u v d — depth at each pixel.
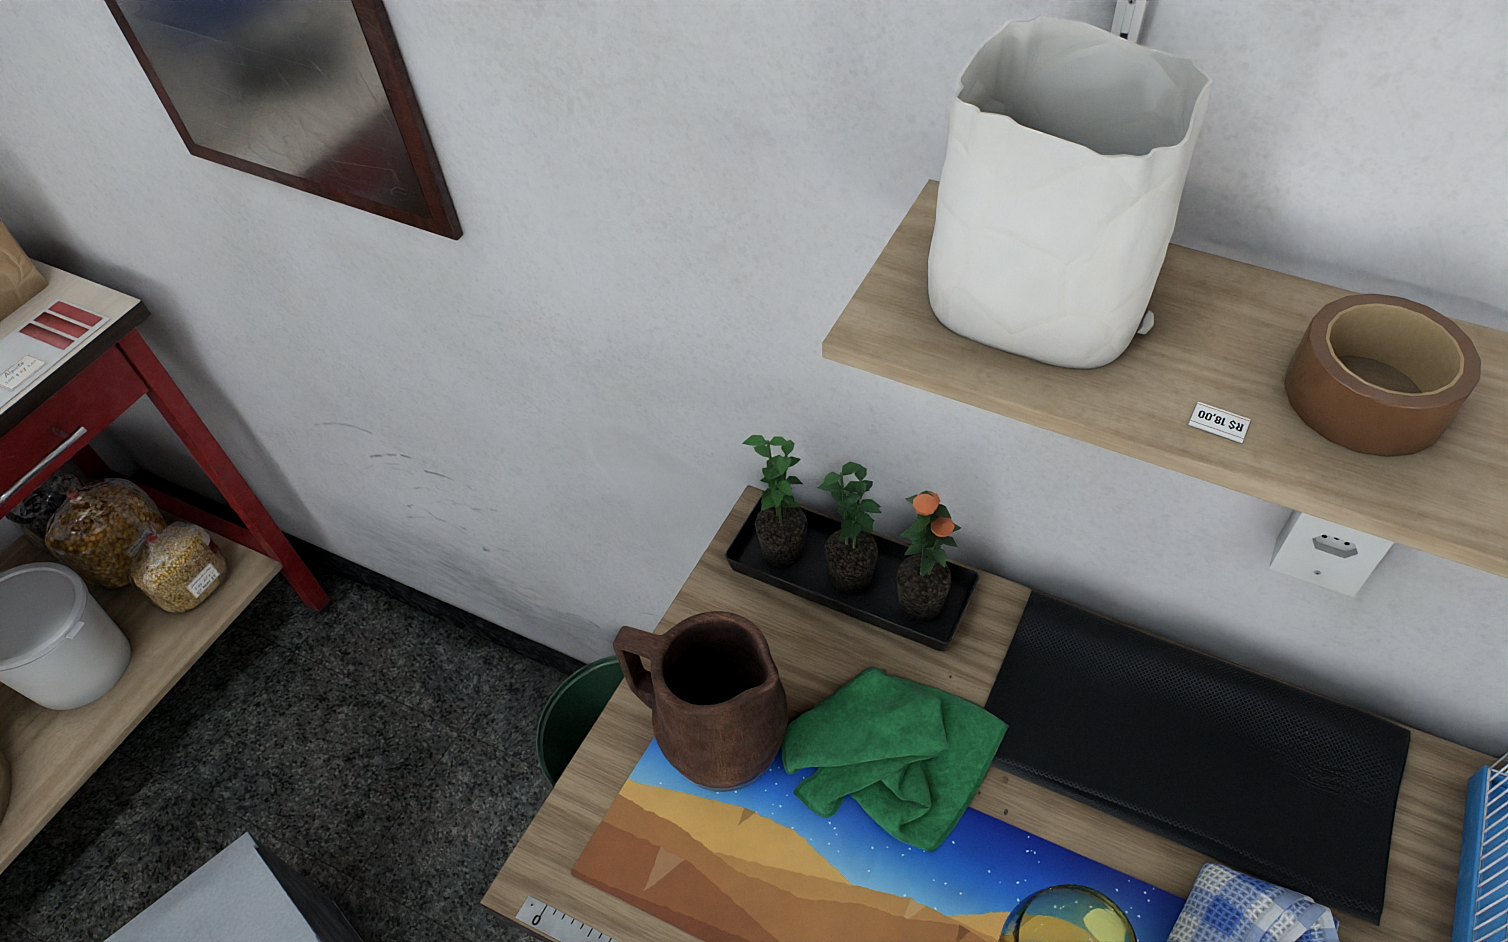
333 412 1.717
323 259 1.377
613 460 1.440
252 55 1.105
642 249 1.090
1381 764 1.066
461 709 2.104
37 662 1.767
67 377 1.523
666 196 1.018
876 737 1.060
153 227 1.514
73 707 1.895
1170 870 1.008
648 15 0.870
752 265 1.037
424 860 1.924
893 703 1.086
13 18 1.274
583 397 1.353
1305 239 0.767
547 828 1.041
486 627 2.140
